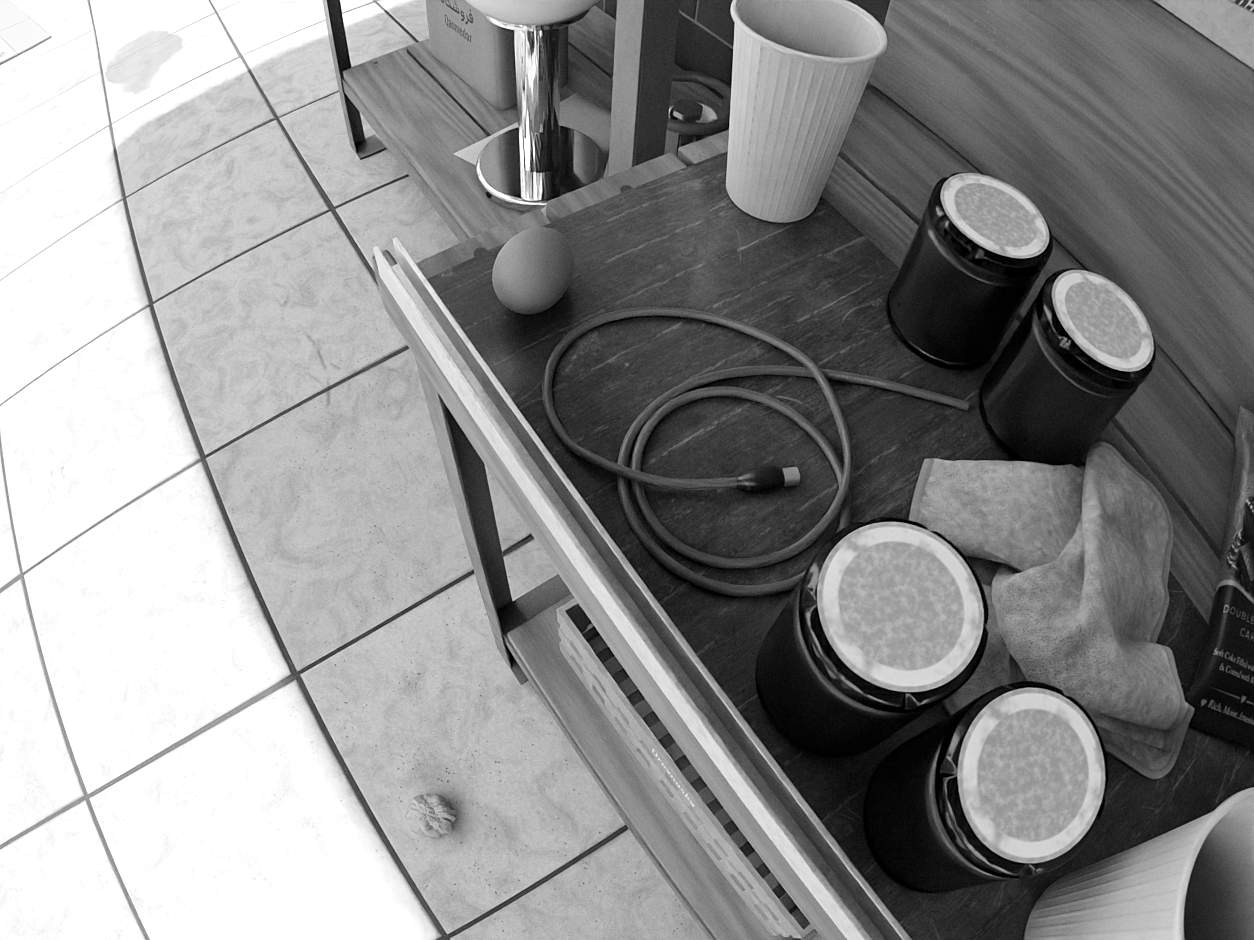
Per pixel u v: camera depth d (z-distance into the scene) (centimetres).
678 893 82.7
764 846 32.9
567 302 46.1
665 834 83.7
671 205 50.6
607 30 148.4
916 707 26.7
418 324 40.8
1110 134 43.0
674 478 39.8
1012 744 25.7
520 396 42.8
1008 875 23.7
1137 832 32.2
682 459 41.4
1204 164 37.3
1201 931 24.4
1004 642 36.3
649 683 35.8
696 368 44.3
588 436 41.8
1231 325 41.2
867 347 45.8
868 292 48.0
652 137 66.5
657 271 47.7
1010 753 25.5
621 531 39.3
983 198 39.8
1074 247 50.9
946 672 26.9
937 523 37.7
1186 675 36.4
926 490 40.2
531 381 43.3
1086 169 46.4
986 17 46.2
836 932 30.1
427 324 39.8
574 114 132.4
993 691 26.9
